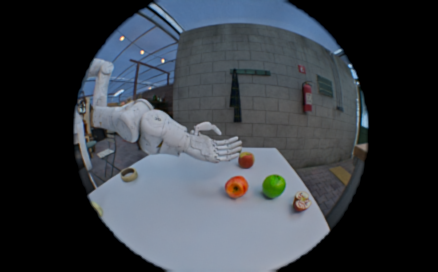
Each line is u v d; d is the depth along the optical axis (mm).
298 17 496
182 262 66
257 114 1498
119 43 792
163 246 96
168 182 348
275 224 166
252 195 294
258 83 1392
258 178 384
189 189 325
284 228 143
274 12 663
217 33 1267
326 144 1327
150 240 98
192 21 1138
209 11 885
